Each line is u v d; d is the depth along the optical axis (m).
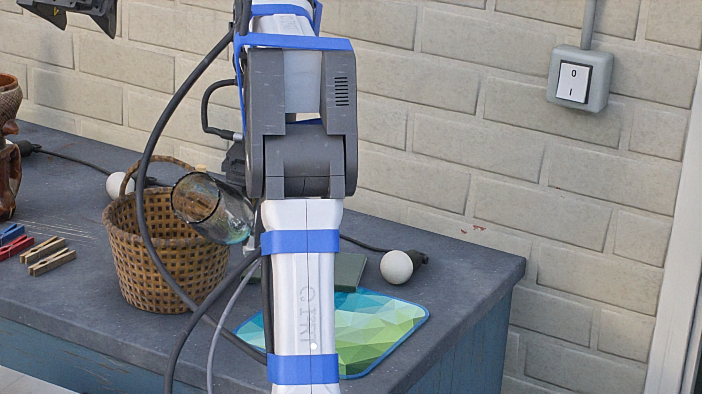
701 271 1.613
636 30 1.544
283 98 1.036
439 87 1.701
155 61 1.930
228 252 1.528
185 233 1.606
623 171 1.609
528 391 1.790
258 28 1.176
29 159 1.942
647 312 1.659
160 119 1.169
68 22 1.992
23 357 1.560
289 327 1.030
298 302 1.031
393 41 1.713
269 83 1.035
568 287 1.705
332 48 1.057
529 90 1.637
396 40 1.710
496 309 1.696
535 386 1.783
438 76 1.697
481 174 1.716
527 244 1.713
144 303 1.506
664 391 1.683
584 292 1.695
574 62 1.550
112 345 1.459
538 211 1.689
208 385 1.049
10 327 1.554
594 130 1.611
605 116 1.597
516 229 1.716
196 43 1.880
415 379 1.443
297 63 1.066
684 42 1.516
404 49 1.712
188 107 1.928
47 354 1.536
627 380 1.706
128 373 1.476
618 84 1.575
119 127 2.014
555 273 1.707
